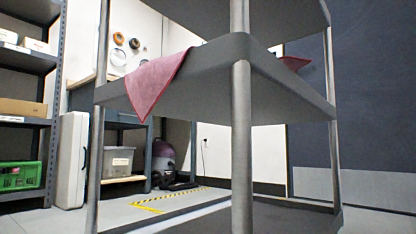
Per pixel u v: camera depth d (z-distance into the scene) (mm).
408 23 1322
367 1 1464
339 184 717
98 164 500
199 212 747
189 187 2006
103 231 518
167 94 407
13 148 1589
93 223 483
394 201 1282
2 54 1411
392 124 1320
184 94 406
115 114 1621
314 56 1643
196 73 301
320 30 804
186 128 2458
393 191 1289
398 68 1328
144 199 1590
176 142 2543
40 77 1729
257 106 515
